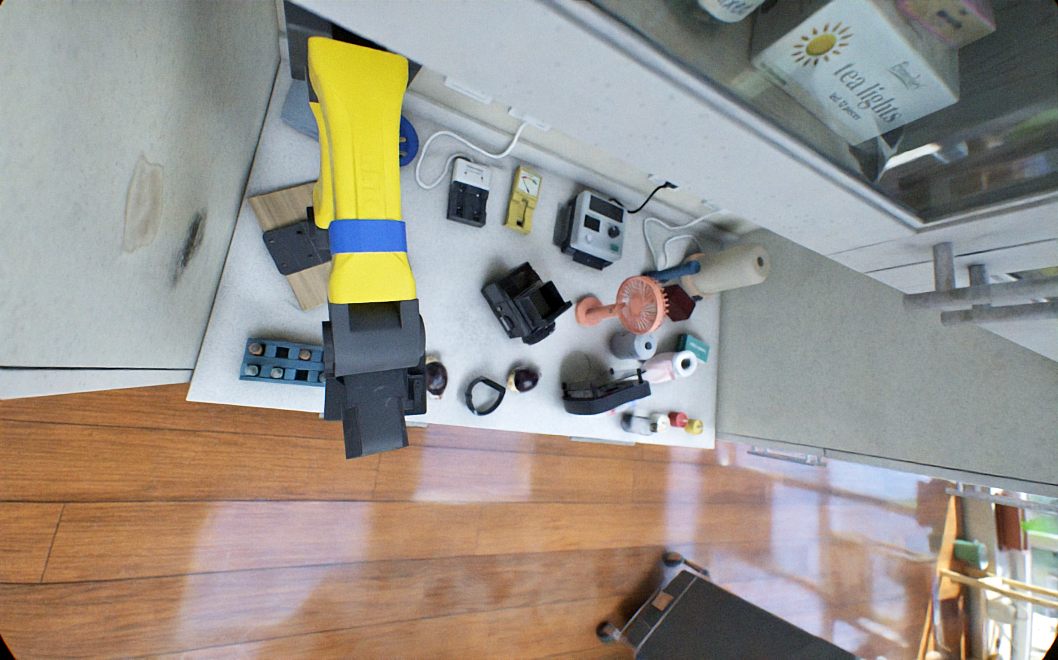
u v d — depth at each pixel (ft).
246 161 1.997
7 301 0.740
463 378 2.483
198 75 1.291
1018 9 0.942
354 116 0.936
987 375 2.143
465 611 5.079
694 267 2.819
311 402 2.095
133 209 1.083
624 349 2.892
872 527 9.498
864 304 2.675
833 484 9.000
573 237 2.775
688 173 0.778
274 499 4.300
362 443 1.134
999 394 2.094
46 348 0.872
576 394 2.728
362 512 4.669
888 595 9.463
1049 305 0.889
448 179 2.578
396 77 0.963
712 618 5.312
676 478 6.924
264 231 2.045
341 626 4.457
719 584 7.110
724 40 0.868
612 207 2.875
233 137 1.734
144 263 1.205
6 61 0.622
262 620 4.152
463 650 5.018
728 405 3.388
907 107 0.938
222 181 1.716
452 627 4.987
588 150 2.707
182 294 1.551
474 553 5.208
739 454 7.716
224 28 1.414
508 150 2.636
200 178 1.477
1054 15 0.876
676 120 0.643
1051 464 1.909
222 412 4.179
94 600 3.636
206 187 1.553
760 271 2.999
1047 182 0.749
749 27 0.916
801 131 0.972
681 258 3.481
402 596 4.767
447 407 2.418
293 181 2.168
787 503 8.207
